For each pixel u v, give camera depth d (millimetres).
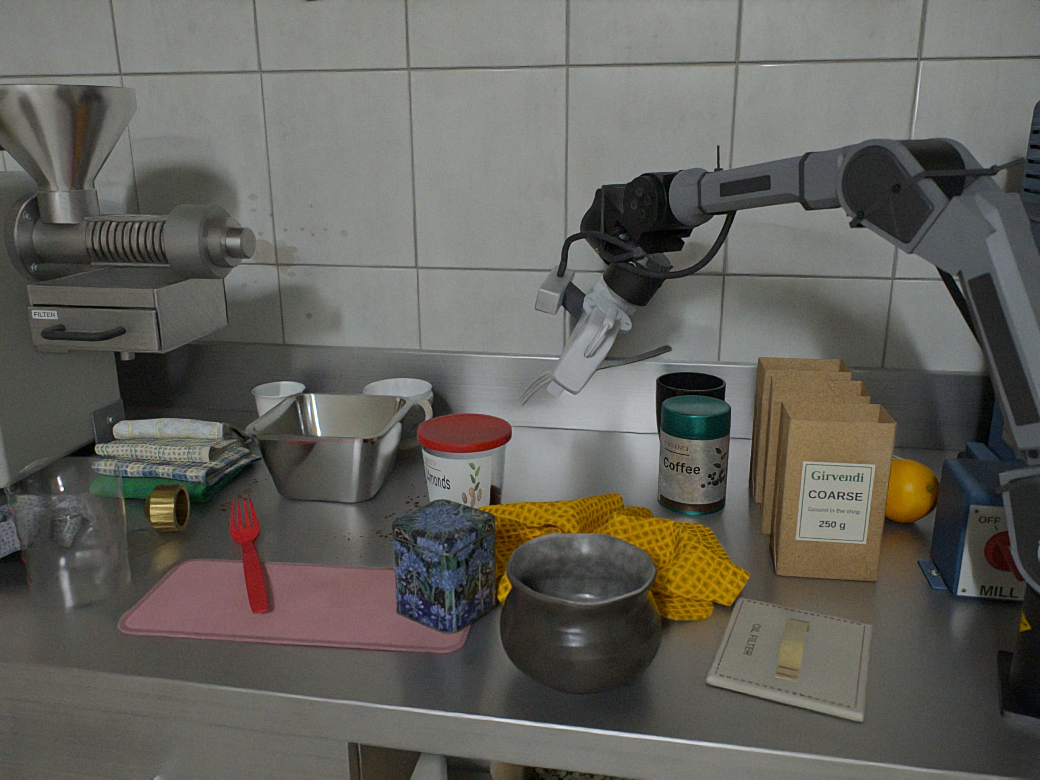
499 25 1050
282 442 900
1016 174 993
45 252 941
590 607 571
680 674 636
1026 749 557
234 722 632
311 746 657
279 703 619
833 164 672
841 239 1048
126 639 684
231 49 1118
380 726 609
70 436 1033
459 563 673
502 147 1090
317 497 929
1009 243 573
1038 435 567
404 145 1112
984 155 994
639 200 863
